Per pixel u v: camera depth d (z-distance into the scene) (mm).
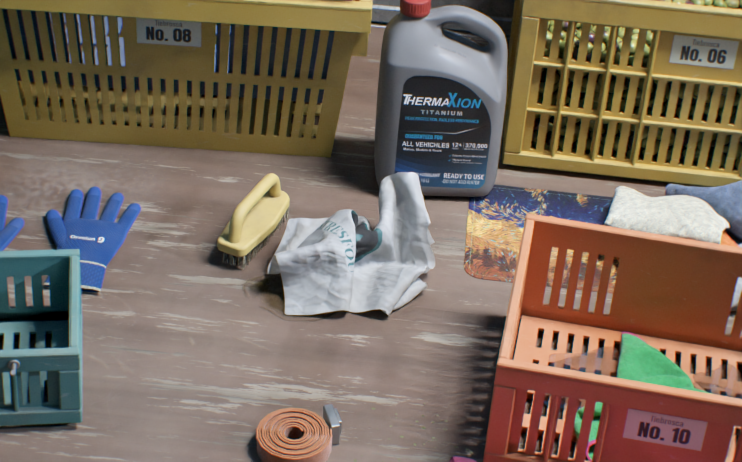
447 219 2501
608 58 2487
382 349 2264
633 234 2212
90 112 2649
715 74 2490
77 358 2044
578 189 2582
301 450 2070
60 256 2186
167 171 2552
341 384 2205
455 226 2489
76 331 2070
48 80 2525
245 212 2352
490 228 2489
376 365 2238
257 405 2164
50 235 2412
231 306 2314
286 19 2421
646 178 2593
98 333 2254
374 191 2545
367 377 2219
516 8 2828
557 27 2471
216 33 2674
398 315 2322
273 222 2403
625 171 2590
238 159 2588
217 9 2414
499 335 2302
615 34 2460
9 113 2568
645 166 2585
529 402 2201
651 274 2240
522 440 2144
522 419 2048
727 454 2124
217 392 2178
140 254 2391
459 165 2497
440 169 2500
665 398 1980
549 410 2033
